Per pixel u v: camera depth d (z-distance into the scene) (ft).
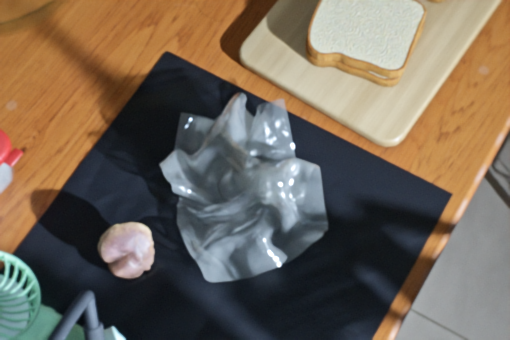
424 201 3.121
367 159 3.201
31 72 3.420
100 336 1.609
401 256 3.034
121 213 3.144
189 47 3.444
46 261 3.075
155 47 3.450
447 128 3.248
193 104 3.328
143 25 3.497
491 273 5.623
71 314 1.526
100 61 3.431
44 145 3.279
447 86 3.325
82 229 3.123
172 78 3.382
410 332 5.477
